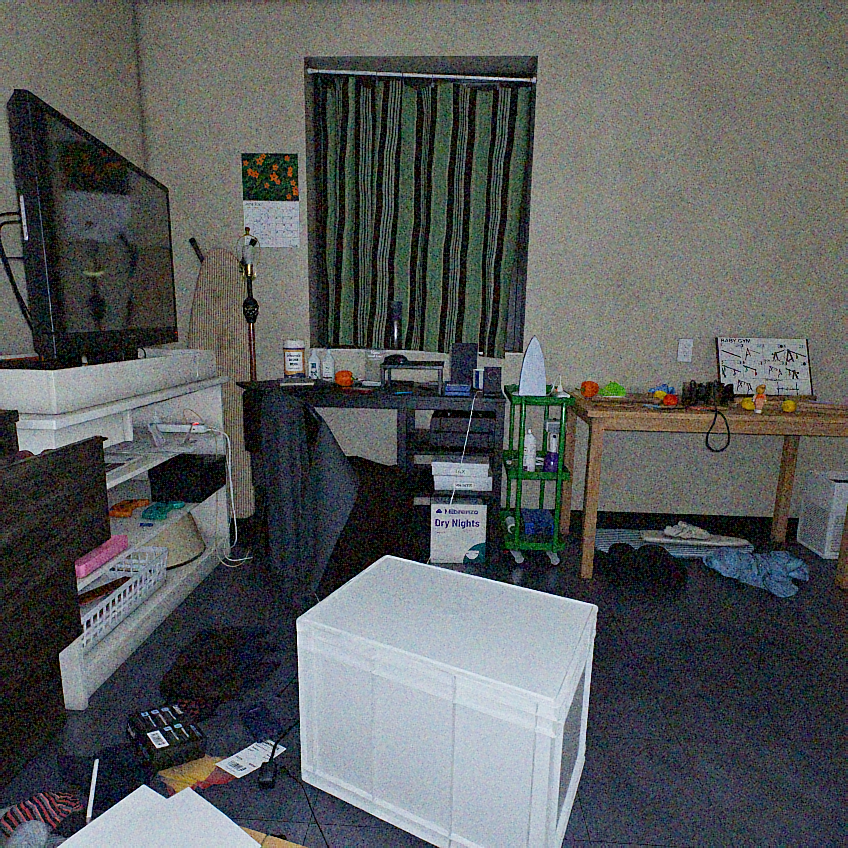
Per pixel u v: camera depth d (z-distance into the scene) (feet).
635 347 8.998
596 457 7.408
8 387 4.654
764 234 8.575
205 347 9.019
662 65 8.214
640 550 7.979
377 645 3.731
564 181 8.586
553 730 3.231
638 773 4.415
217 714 4.979
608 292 8.860
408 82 9.082
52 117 4.823
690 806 4.123
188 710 4.985
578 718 4.195
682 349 8.948
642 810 4.082
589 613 4.152
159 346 9.417
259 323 9.252
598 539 8.871
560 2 8.131
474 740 3.509
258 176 8.810
